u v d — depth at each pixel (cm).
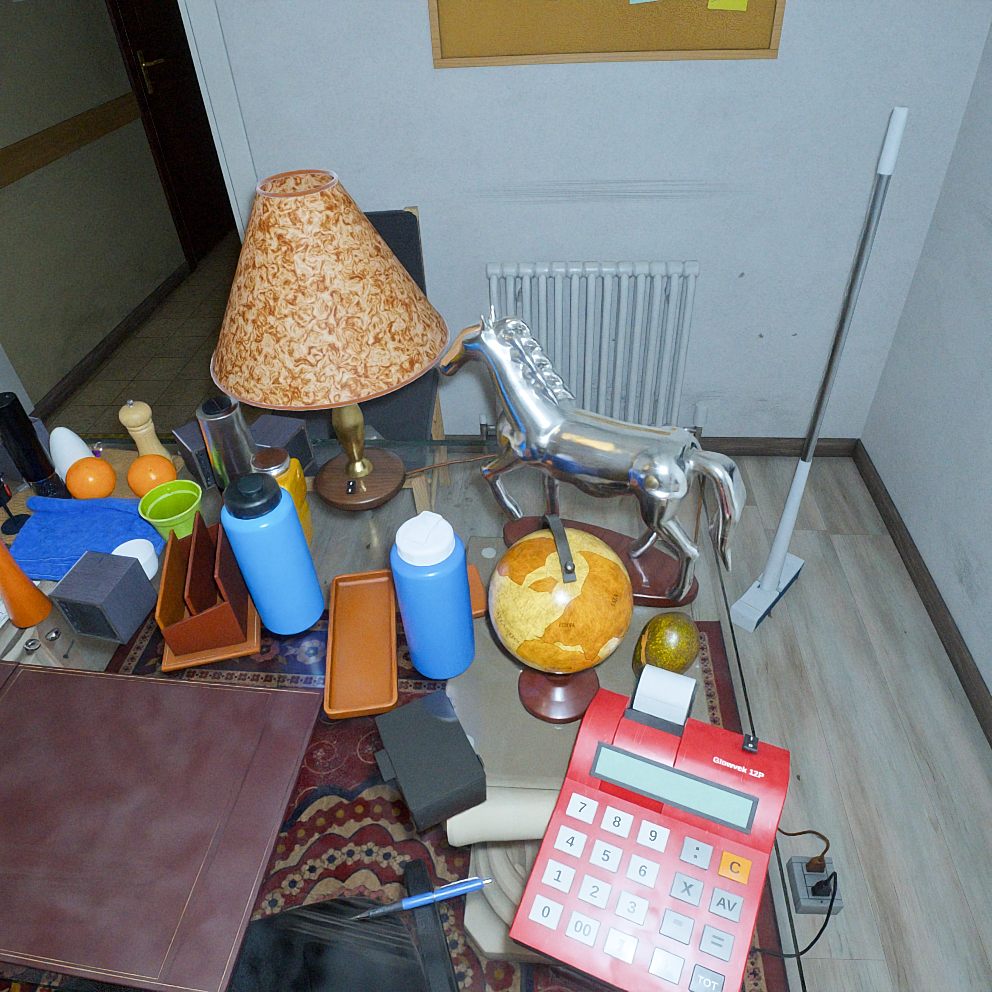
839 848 140.7
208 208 415.0
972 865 136.0
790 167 181.8
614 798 69.0
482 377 231.6
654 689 77.0
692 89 172.1
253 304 88.6
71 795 77.6
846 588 194.1
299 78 177.5
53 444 115.8
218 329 338.0
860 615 186.6
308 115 183.3
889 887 134.2
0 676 90.5
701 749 68.6
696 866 64.3
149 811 75.9
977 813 143.9
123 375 308.3
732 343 216.2
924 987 120.5
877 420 221.2
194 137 395.1
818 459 238.7
